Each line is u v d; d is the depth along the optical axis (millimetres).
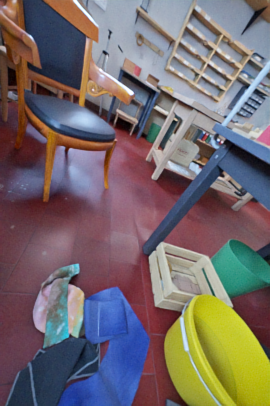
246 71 2934
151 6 2430
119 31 2528
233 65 2800
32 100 871
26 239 775
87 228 971
